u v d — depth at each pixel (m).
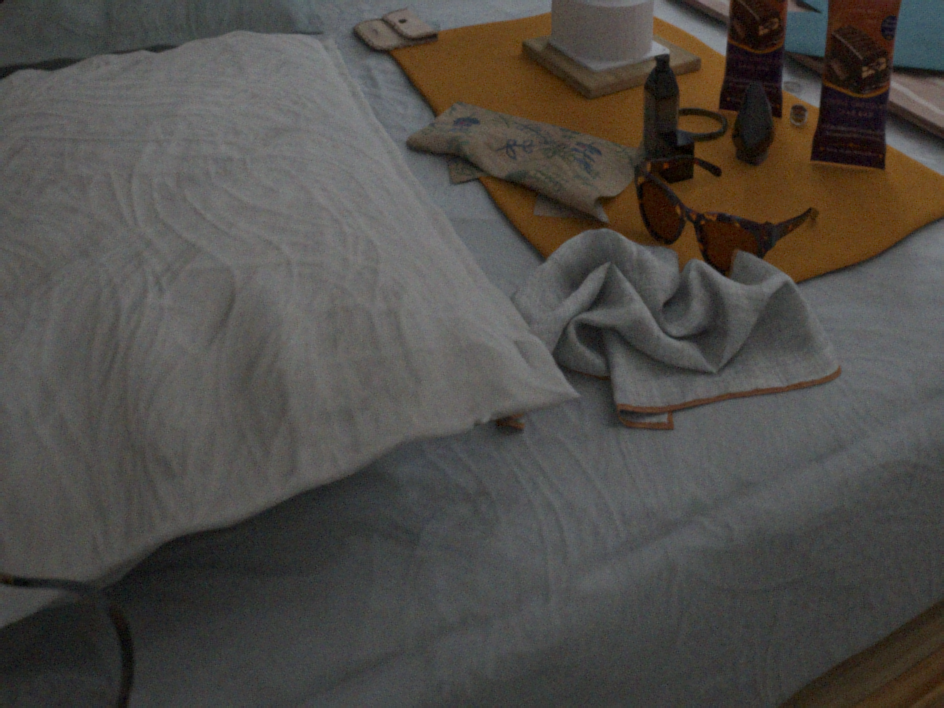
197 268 0.454
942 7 1.215
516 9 1.349
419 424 0.425
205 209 0.496
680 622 0.470
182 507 0.380
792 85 1.029
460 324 0.463
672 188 0.792
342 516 0.466
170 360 0.407
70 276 0.443
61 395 0.389
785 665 0.530
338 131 0.628
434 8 1.351
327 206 0.517
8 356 0.398
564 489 0.486
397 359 0.435
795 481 0.509
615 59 1.041
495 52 1.138
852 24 0.785
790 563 0.505
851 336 0.607
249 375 0.411
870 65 0.790
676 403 0.542
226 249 0.467
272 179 0.534
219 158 0.553
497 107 0.968
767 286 0.580
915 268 0.681
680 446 0.515
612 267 0.606
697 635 0.480
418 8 1.346
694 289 0.591
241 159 0.561
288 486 0.395
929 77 1.002
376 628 0.415
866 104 0.800
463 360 0.451
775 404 0.548
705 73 1.061
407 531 0.459
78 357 0.404
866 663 0.602
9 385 0.386
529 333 0.493
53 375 0.395
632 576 0.455
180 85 0.642
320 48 0.841
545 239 0.711
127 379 0.397
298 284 0.455
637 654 0.460
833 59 0.801
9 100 0.640
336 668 0.403
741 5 0.910
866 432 0.542
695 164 0.787
